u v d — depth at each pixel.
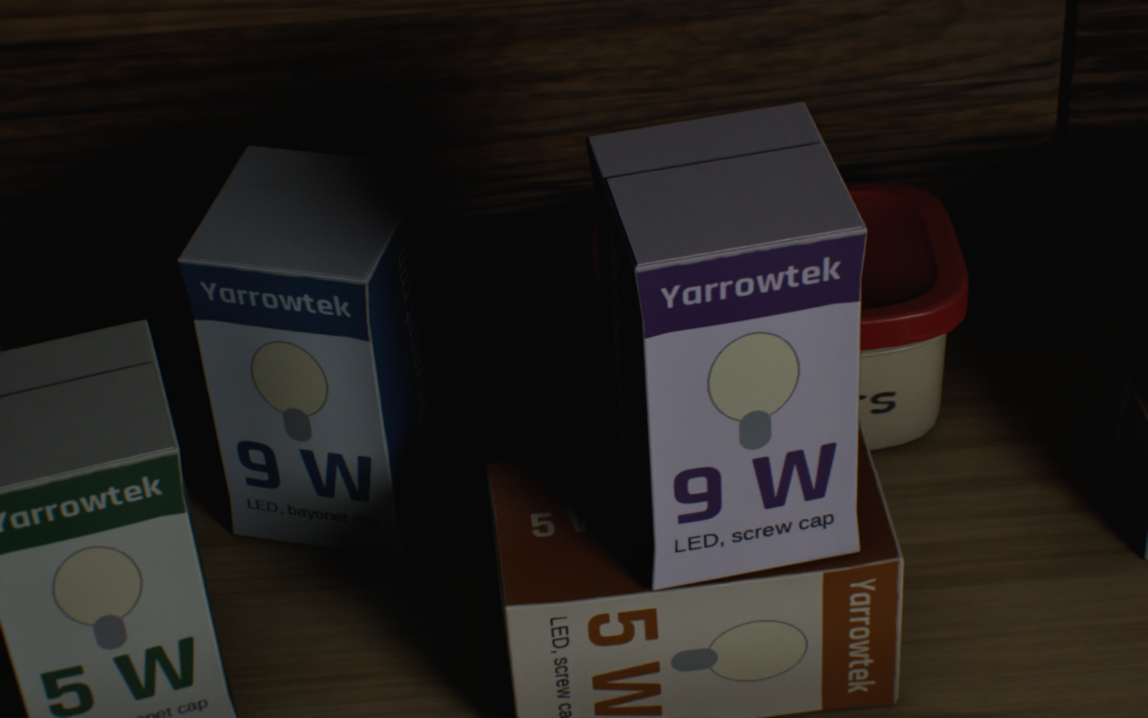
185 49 0.810
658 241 0.622
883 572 0.695
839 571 0.693
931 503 0.799
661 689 0.716
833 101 0.834
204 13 0.512
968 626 0.755
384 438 0.759
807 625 0.706
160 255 0.864
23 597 0.683
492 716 0.738
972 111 0.839
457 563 0.790
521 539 0.708
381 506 0.780
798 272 0.626
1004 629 0.753
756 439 0.659
